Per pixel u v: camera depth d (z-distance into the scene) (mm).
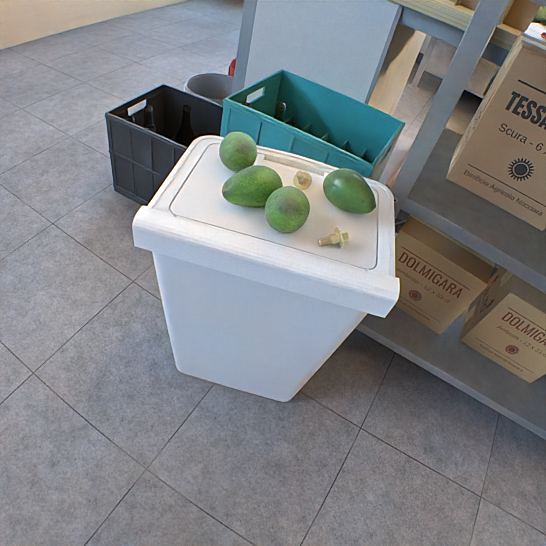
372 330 1038
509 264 699
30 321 1015
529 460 991
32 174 1397
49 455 807
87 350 998
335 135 1134
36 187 1355
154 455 861
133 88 1948
